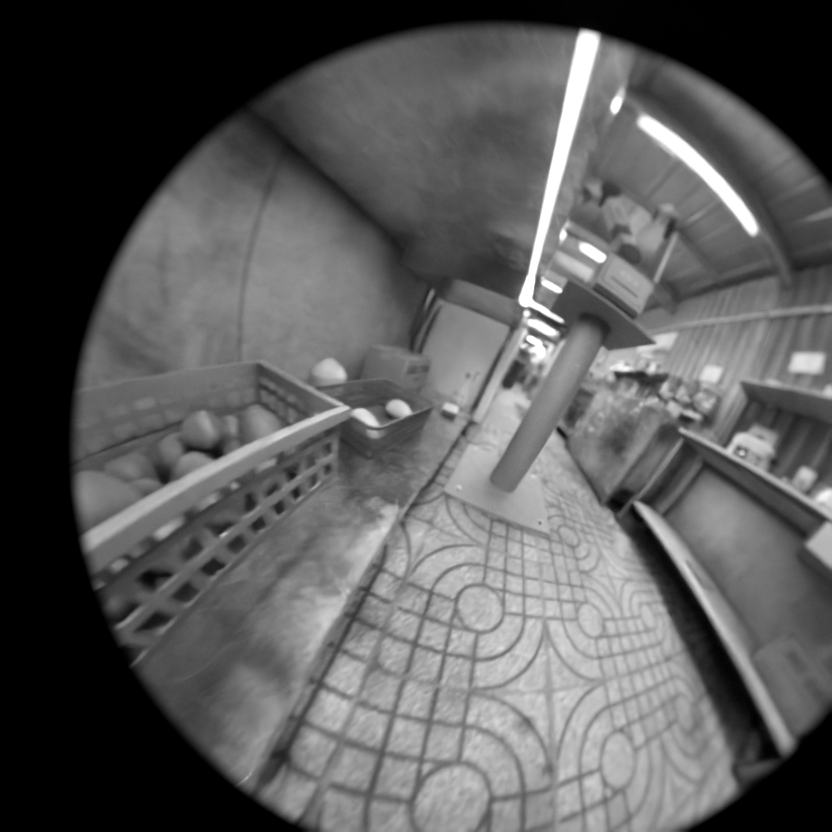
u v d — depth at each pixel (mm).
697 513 873
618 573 663
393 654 199
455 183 150
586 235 1450
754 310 522
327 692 89
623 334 523
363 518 257
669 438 990
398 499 332
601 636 366
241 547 95
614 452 1325
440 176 134
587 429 1860
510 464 795
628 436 1228
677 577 788
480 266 437
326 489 253
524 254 342
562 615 414
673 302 1615
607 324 529
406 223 295
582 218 1194
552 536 733
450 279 497
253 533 108
